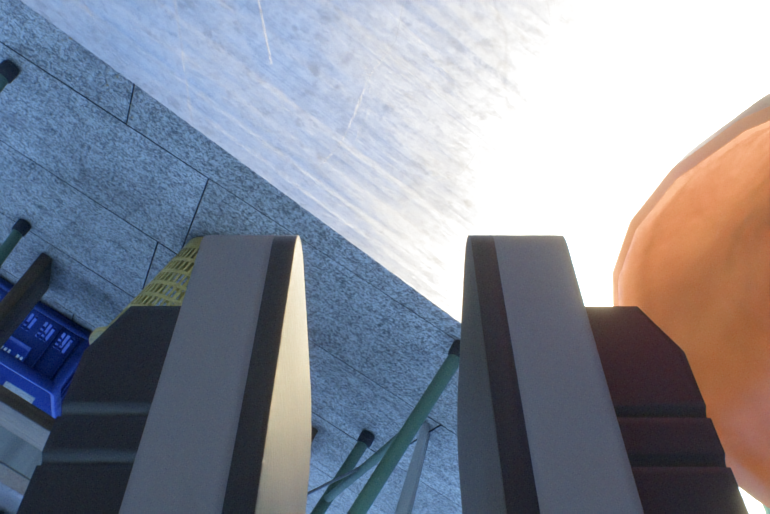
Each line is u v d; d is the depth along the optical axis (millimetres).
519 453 50
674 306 198
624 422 58
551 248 66
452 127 275
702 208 179
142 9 299
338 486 1748
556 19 227
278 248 67
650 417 59
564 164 265
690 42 215
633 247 172
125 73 333
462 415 75
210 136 339
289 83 294
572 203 276
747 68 213
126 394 60
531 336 58
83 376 62
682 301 199
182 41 302
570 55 234
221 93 315
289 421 63
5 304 1934
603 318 66
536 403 53
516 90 252
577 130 253
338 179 322
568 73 239
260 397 54
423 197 307
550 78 243
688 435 57
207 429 52
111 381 61
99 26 317
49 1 319
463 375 74
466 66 253
